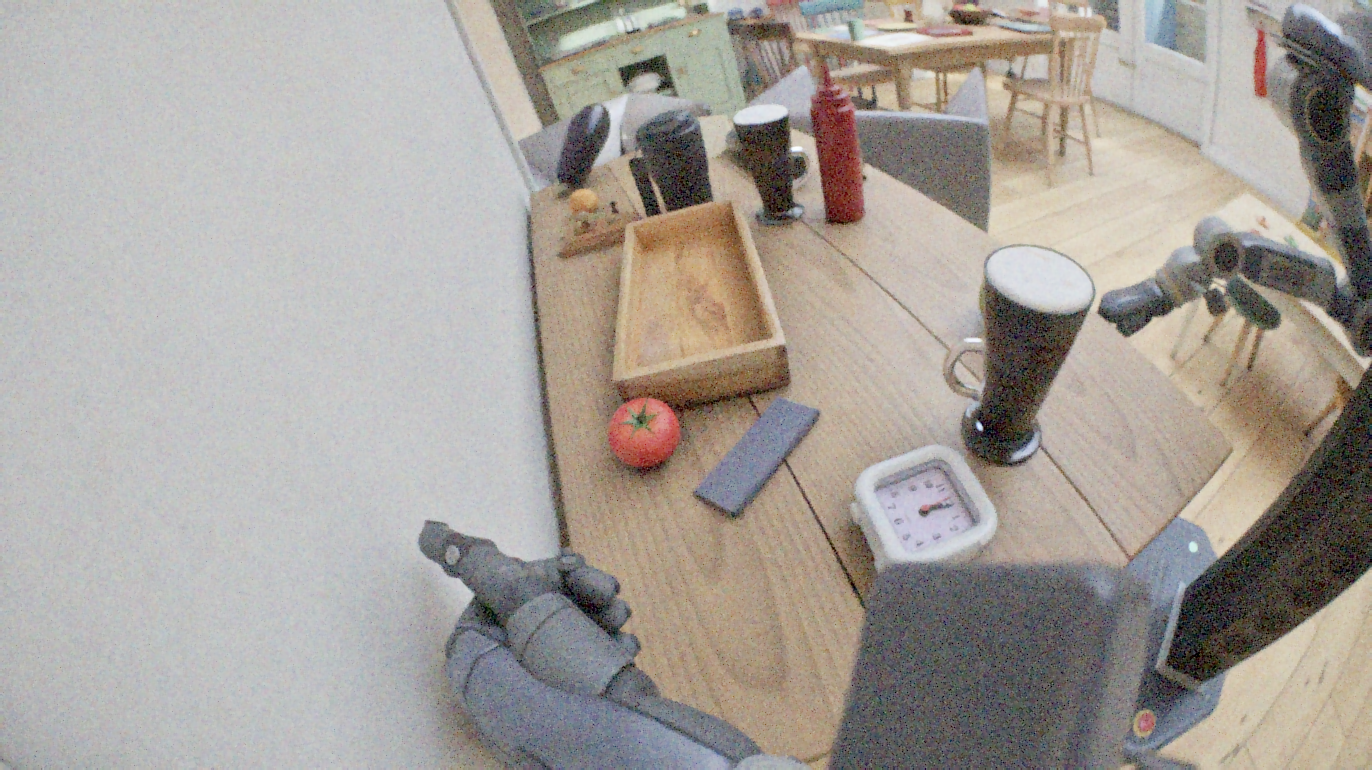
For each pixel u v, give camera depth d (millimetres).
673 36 2987
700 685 286
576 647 129
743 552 346
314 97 224
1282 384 801
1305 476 249
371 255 265
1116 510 263
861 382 422
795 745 243
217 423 115
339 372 199
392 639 161
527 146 1811
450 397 319
